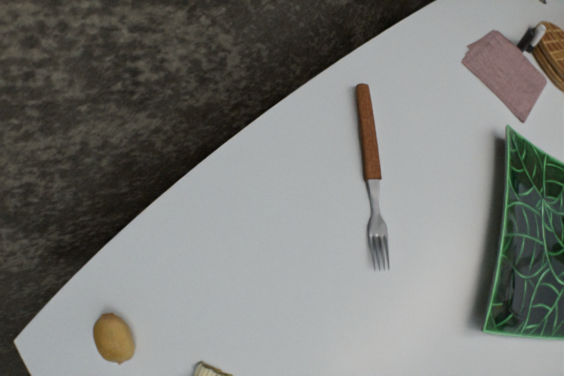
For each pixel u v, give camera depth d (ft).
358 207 1.117
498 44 1.397
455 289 1.007
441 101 1.267
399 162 1.172
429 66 1.333
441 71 1.325
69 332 0.942
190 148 2.395
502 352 0.904
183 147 2.314
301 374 0.925
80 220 1.905
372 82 1.295
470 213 1.100
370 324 0.980
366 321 0.984
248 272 1.046
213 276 1.040
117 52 1.267
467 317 0.968
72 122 1.332
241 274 1.043
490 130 1.222
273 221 1.104
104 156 1.709
